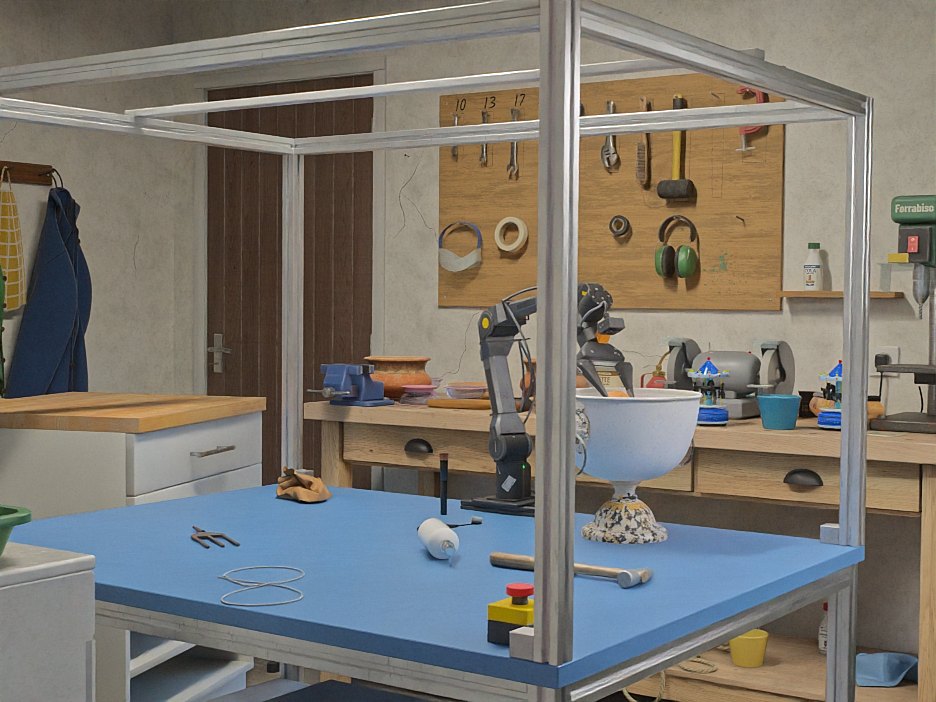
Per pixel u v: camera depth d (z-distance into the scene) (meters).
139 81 5.462
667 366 4.028
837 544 2.856
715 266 4.317
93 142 5.285
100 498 3.535
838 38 4.102
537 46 4.668
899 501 3.431
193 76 5.529
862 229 2.806
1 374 4.757
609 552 2.750
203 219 5.527
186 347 5.610
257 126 5.371
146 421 3.533
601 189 4.530
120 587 2.394
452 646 2.003
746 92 4.246
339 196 5.158
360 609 2.234
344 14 5.117
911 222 3.606
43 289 4.935
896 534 4.049
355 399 4.314
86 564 2.082
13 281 4.925
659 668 2.162
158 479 3.625
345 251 5.150
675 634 2.181
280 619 2.186
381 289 5.043
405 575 2.507
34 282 4.960
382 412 4.235
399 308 5.015
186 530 2.962
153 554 2.688
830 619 2.851
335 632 2.122
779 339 4.230
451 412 4.097
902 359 4.025
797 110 2.886
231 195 5.456
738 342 4.302
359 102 5.094
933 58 3.953
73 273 4.965
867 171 2.809
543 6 1.883
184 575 2.490
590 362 2.932
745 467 3.651
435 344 4.932
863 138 2.800
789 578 2.545
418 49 4.938
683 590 2.399
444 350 4.912
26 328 4.929
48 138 5.113
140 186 5.481
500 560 2.583
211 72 5.492
